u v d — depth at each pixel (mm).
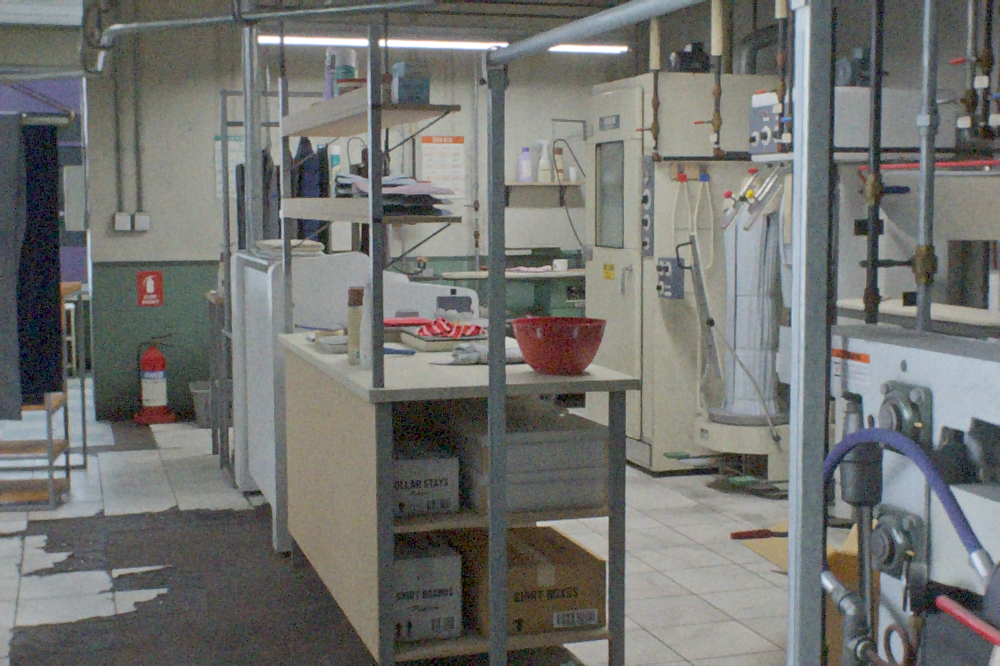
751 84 7095
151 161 9053
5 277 2292
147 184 9058
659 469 7134
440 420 4410
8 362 2302
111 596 5062
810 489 1528
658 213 7010
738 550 5683
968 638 2091
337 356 4600
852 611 2059
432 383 3917
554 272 9375
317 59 9303
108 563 5551
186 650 4453
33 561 5558
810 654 1546
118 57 8915
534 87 9753
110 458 7766
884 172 5990
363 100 3828
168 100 9050
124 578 5325
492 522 2663
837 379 2247
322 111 4441
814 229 1501
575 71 9829
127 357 9117
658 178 6993
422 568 4003
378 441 3834
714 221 7102
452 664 4324
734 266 6699
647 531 6013
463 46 8701
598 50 8960
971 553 1767
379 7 3638
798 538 1533
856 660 2048
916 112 5952
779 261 7227
